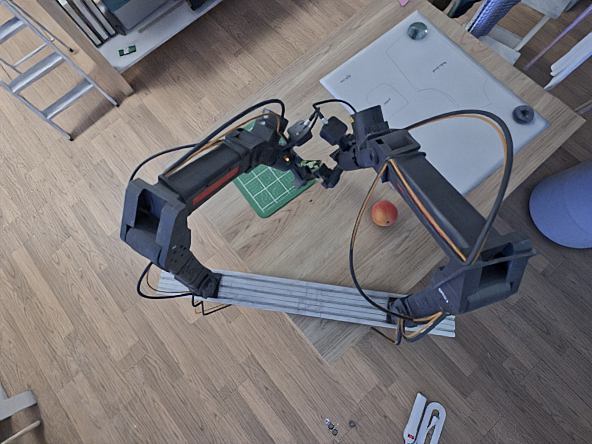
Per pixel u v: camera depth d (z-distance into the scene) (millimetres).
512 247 305
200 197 409
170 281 756
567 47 1900
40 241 1784
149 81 2015
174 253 389
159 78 2016
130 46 1859
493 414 1443
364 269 766
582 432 1406
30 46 2143
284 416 1491
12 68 1910
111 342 1622
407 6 955
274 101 373
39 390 1584
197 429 1498
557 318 1528
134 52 1858
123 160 1883
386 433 1449
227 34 2072
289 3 2107
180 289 750
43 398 1573
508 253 340
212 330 1608
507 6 1004
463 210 346
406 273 758
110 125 1949
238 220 816
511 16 1978
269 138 551
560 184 1463
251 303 732
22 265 1755
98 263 1732
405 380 1499
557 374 1468
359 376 1515
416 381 1495
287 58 1997
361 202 809
